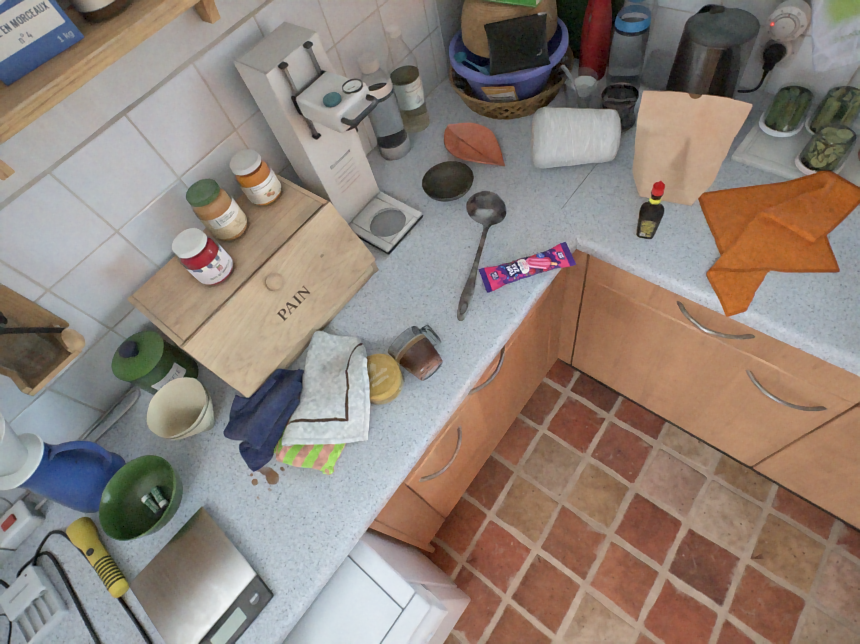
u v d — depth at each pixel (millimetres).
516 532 1629
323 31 1067
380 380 957
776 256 969
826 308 908
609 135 1093
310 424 925
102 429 1072
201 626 818
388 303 1097
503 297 1049
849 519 1336
